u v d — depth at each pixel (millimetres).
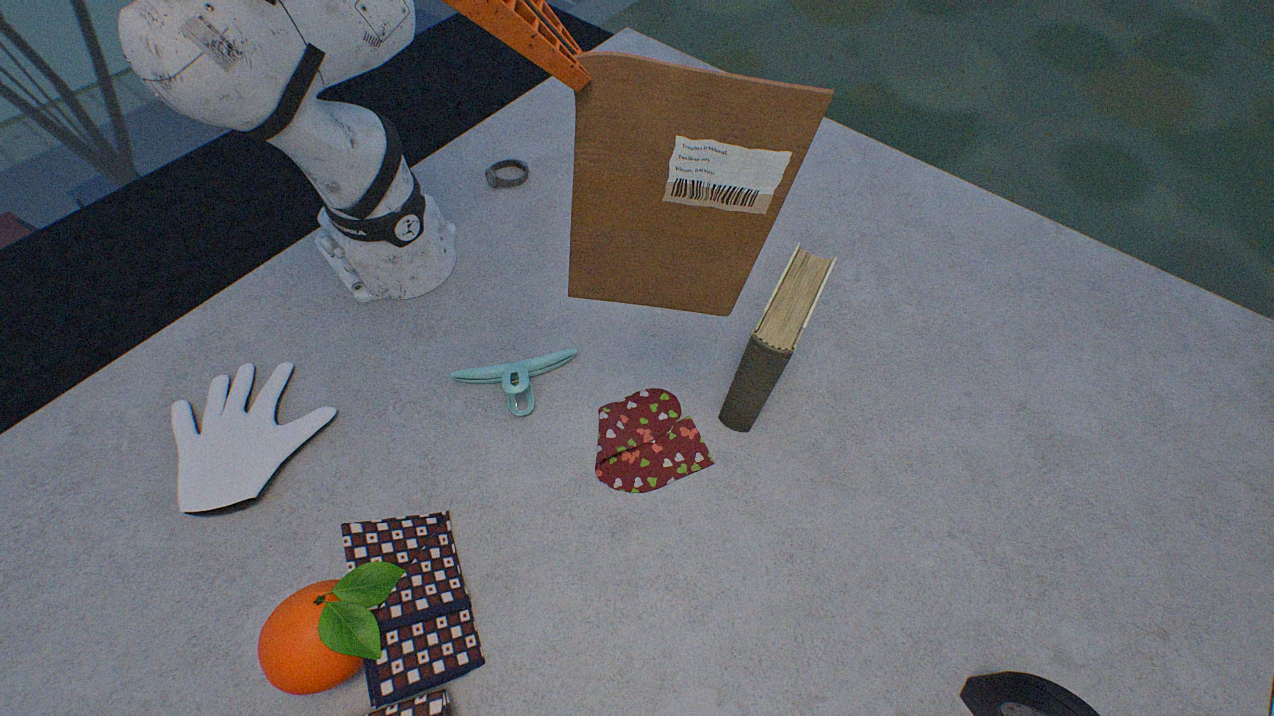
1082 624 558
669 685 521
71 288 1661
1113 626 558
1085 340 745
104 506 594
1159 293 792
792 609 558
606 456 615
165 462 622
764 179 342
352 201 611
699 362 710
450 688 515
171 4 420
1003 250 828
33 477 609
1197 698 527
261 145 2024
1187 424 682
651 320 743
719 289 439
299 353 702
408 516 568
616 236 391
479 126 950
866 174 911
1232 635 557
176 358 693
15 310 1613
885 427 668
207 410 639
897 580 576
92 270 1699
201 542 578
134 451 628
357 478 618
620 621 548
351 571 490
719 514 607
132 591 551
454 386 682
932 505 619
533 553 580
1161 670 538
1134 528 611
